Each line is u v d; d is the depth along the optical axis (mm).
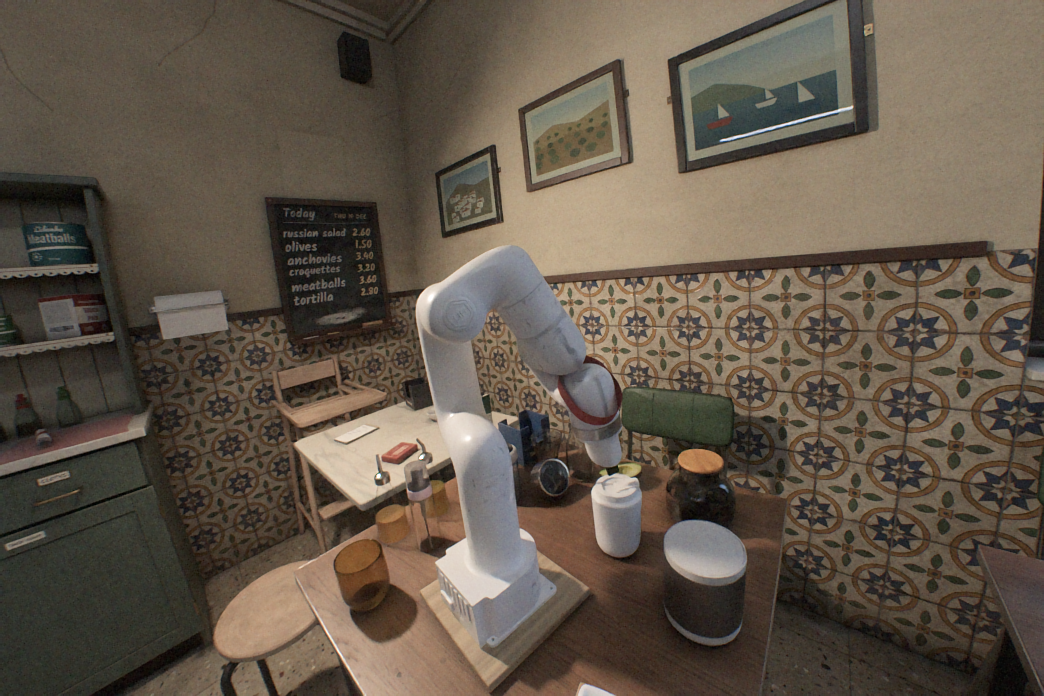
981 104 649
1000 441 712
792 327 983
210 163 1443
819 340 941
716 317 1129
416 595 527
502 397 1934
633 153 1215
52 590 838
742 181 1004
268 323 1649
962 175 691
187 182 1385
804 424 998
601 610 472
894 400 842
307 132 1749
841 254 865
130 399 1246
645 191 1214
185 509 1388
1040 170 611
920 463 820
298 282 1730
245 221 1560
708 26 974
